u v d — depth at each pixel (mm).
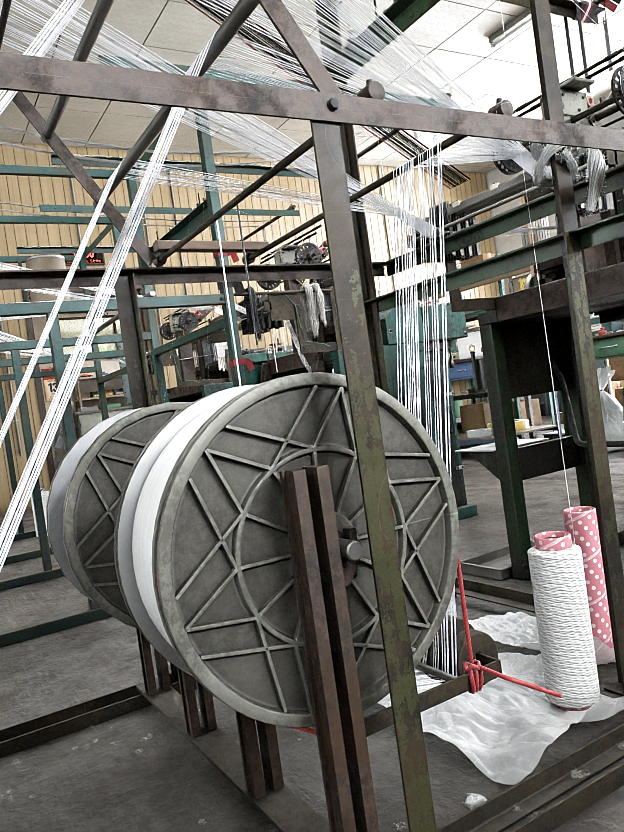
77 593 2816
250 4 888
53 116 1442
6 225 6585
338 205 861
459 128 964
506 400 2139
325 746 864
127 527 955
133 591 955
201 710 1353
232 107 789
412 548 989
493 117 999
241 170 3812
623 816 977
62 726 1496
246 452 870
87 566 1284
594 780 1020
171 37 5214
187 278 1750
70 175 3316
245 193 1244
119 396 10784
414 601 981
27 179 6701
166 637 939
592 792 1012
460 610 1948
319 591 840
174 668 1678
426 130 934
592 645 1280
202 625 822
